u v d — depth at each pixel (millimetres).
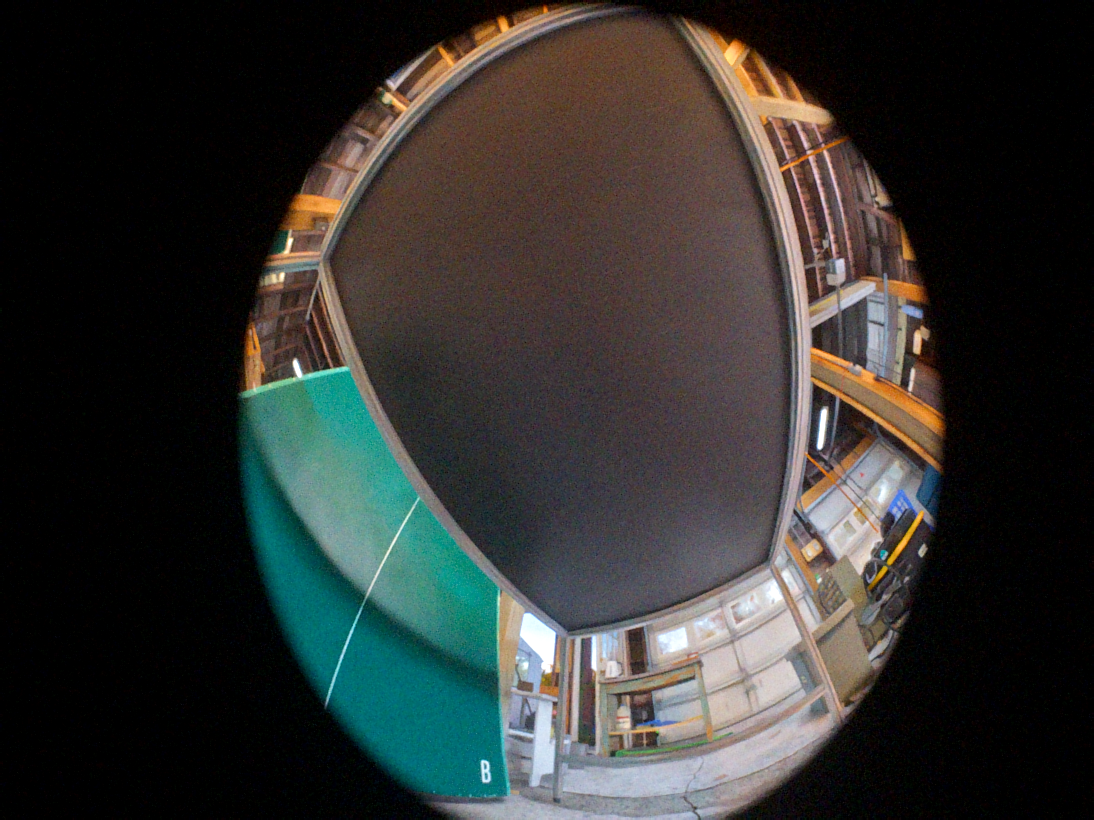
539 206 316
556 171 286
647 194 303
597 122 238
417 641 486
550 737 740
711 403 472
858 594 676
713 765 422
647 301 390
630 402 474
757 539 699
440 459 544
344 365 2477
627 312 400
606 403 476
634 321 407
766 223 293
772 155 205
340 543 382
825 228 1558
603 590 791
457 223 314
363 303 352
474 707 489
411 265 337
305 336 2168
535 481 563
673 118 221
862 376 805
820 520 2261
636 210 319
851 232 1457
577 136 253
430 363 434
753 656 1691
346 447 557
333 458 470
